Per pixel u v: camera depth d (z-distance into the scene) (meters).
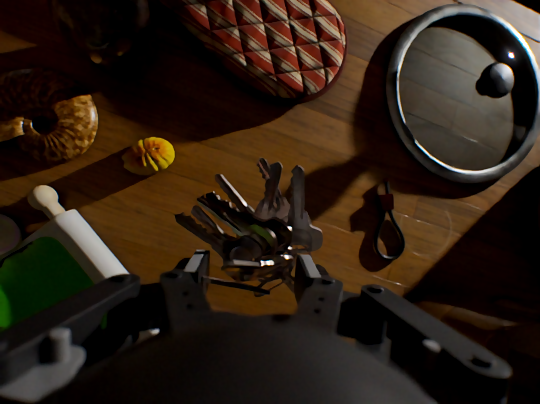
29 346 0.082
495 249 0.454
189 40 0.383
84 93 0.353
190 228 0.192
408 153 0.433
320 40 0.386
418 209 0.433
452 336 0.100
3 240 0.331
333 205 0.411
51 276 0.336
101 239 0.359
